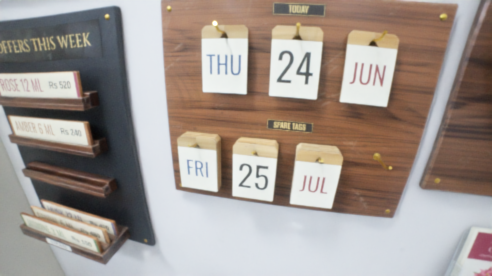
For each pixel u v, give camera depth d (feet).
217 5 1.044
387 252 1.428
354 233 1.425
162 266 2.030
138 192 1.637
